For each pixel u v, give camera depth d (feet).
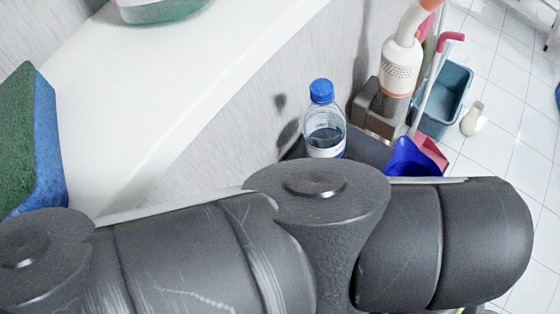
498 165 4.695
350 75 2.419
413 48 1.865
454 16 6.610
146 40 0.544
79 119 0.471
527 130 4.911
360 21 2.079
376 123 2.536
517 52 5.877
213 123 1.333
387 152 1.928
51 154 0.396
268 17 0.521
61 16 0.579
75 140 0.449
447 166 4.847
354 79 2.541
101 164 0.417
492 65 5.761
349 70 2.350
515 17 6.486
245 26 0.517
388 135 2.554
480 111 5.199
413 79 2.044
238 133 1.533
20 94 0.385
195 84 0.465
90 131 0.453
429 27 3.085
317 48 1.766
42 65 0.592
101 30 0.600
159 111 0.449
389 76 2.058
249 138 1.641
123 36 0.567
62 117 0.482
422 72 3.856
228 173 1.634
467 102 5.394
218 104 0.493
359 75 2.598
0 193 0.291
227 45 0.499
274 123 1.786
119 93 0.484
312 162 0.174
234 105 1.396
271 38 0.519
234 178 1.711
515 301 3.508
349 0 1.791
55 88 0.530
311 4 0.563
